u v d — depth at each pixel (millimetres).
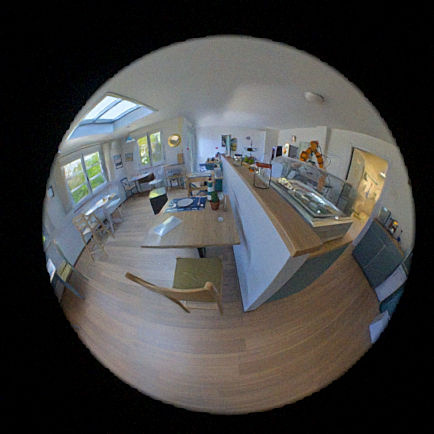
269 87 768
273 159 4066
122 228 1812
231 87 911
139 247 1466
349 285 854
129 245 1469
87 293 515
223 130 4265
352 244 1483
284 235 282
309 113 1197
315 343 461
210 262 875
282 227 295
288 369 319
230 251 1524
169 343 557
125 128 1422
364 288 680
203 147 4713
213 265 855
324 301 824
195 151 4599
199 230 744
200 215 885
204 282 738
